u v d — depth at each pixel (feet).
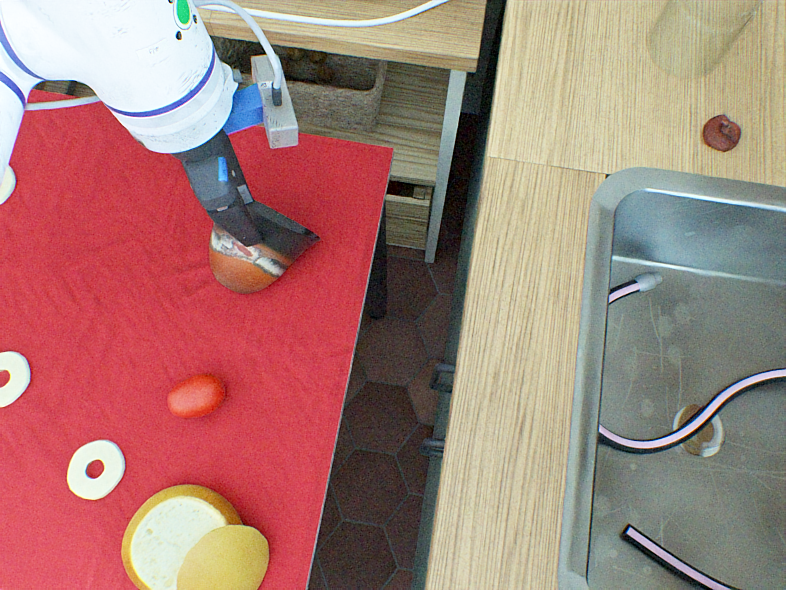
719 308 2.742
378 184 2.945
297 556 2.523
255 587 2.456
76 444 2.635
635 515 2.519
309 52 4.117
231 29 2.773
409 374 5.063
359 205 2.917
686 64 2.388
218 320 2.774
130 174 2.956
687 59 2.393
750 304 2.747
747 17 2.443
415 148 4.042
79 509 2.568
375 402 5.005
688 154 2.290
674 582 2.455
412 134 4.068
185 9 1.632
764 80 2.370
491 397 2.061
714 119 2.277
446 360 4.300
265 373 2.713
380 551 4.718
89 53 1.565
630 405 2.633
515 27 2.429
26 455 2.623
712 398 2.607
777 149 2.296
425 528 3.704
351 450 4.911
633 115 2.331
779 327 2.720
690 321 2.727
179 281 2.820
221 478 2.600
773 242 2.455
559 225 2.217
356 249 2.861
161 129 1.814
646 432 2.604
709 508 2.527
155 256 2.851
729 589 2.403
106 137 3.006
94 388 2.696
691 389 2.650
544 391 2.066
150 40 1.574
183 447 2.632
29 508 2.569
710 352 2.691
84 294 2.804
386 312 5.196
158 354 2.734
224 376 2.710
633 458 2.577
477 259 2.184
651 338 2.707
